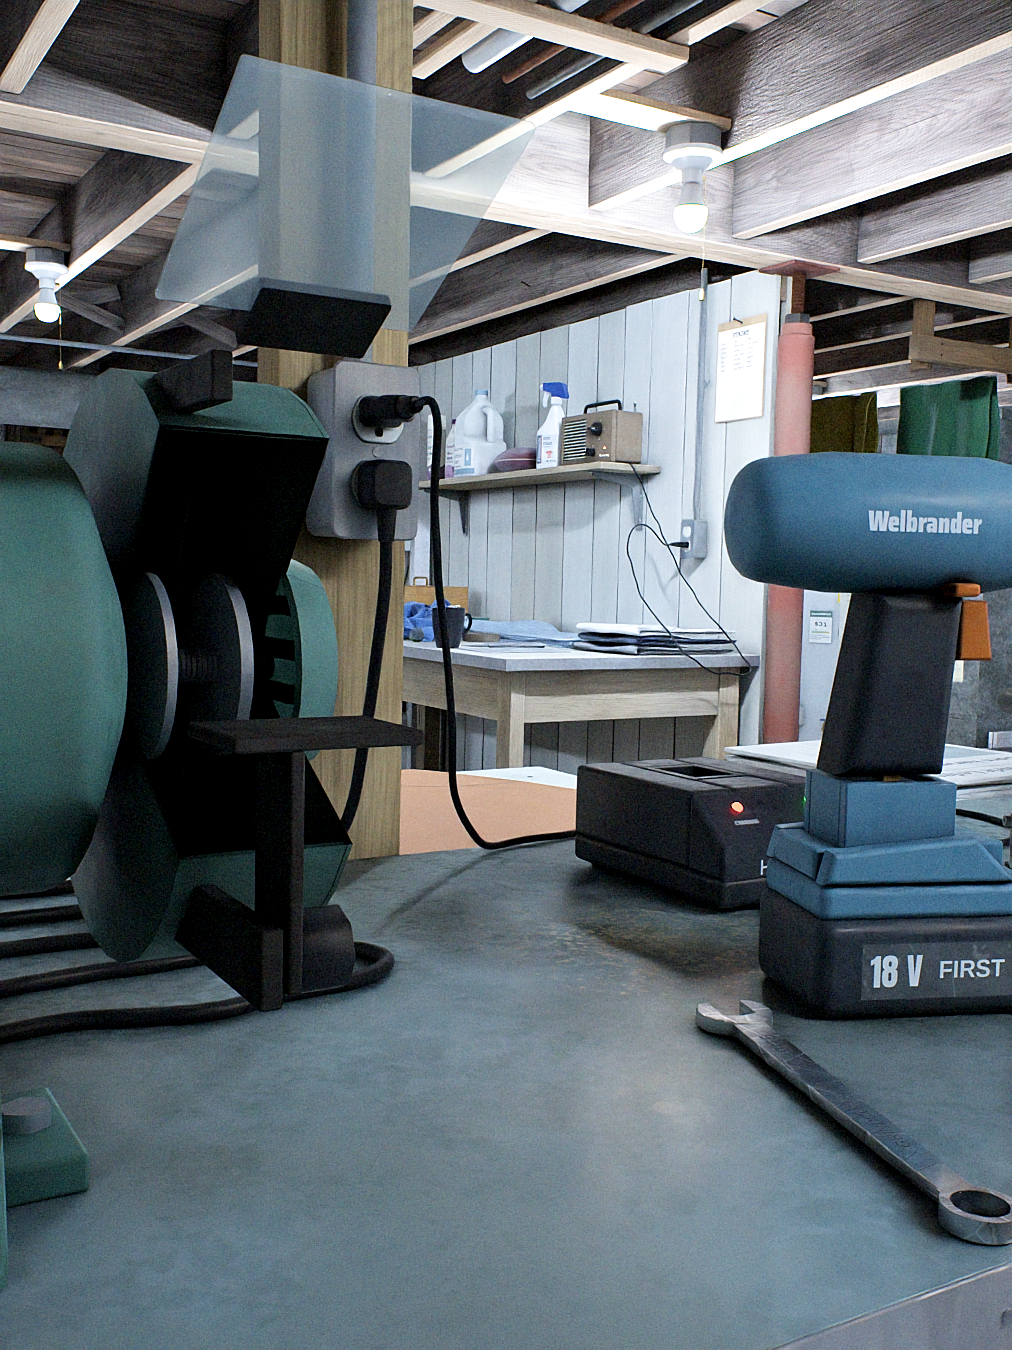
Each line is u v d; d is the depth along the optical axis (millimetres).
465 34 1971
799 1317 337
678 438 3671
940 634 576
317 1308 336
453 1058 509
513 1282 350
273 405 390
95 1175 406
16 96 2276
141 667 401
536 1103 468
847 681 585
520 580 4412
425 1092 476
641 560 3828
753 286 3395
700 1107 468
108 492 408
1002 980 573
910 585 575
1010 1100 482
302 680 407
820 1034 547
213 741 322
